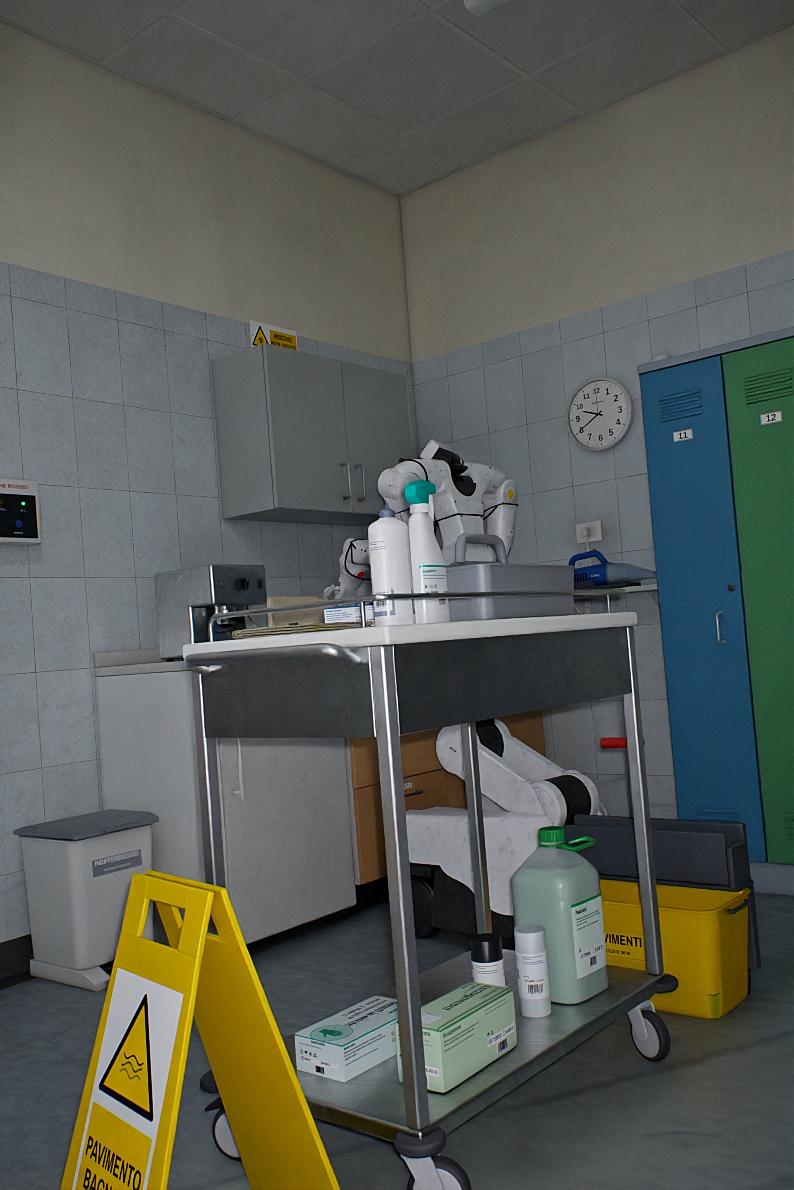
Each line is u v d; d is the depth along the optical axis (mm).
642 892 2240
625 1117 1957
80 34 3540
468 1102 1696
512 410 4606
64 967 3062
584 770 4413
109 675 3441
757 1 3659
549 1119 1971
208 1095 2199
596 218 4332
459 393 4786
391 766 1625
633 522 4248
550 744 4515
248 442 3878
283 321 4324
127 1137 1434
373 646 1645
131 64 3736
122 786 3405
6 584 3282
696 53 3955
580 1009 2062
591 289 4352
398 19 3589
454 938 3201
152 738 3302
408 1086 1613
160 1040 1436
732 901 2443
